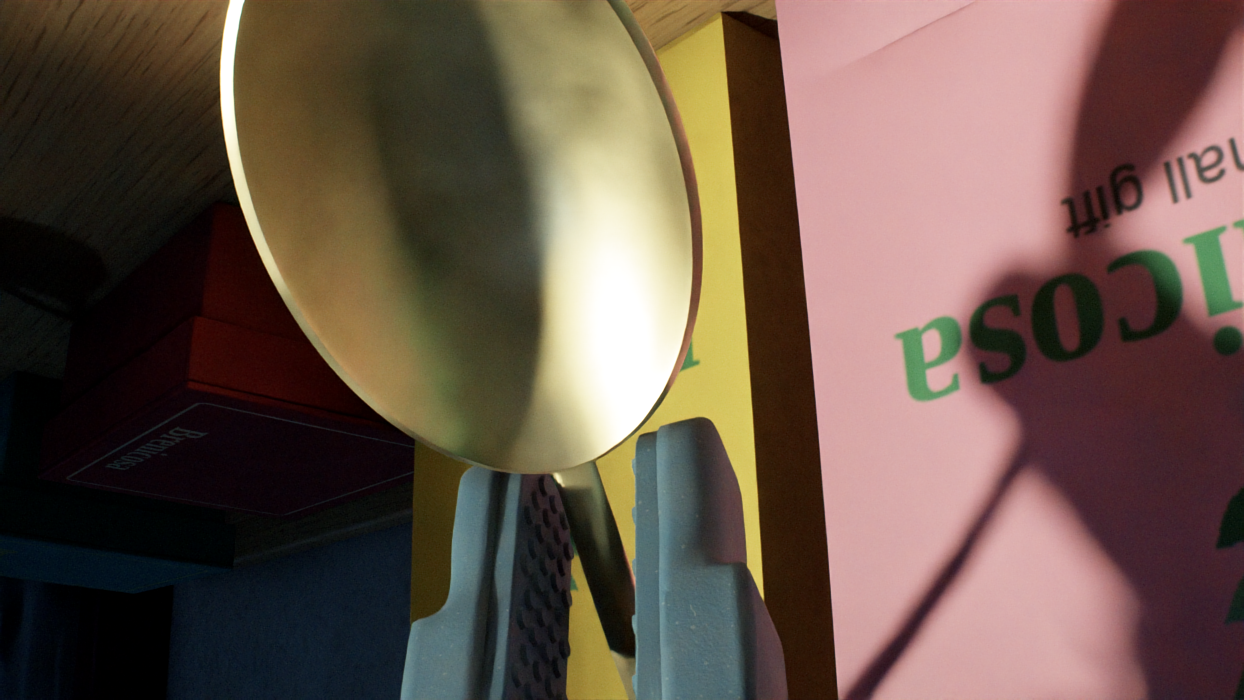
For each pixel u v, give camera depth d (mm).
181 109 340
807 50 267
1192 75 194
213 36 305
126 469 462
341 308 143
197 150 363
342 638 659
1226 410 176
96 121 343
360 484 488
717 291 276
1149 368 188
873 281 238
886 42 250
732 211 279
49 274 450
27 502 541
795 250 299
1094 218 203
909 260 232
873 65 251
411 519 621
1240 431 174
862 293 240
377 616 637
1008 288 213
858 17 257
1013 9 226
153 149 361
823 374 242
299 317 137
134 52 310
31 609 1070
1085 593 188
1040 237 211
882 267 237
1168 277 189
